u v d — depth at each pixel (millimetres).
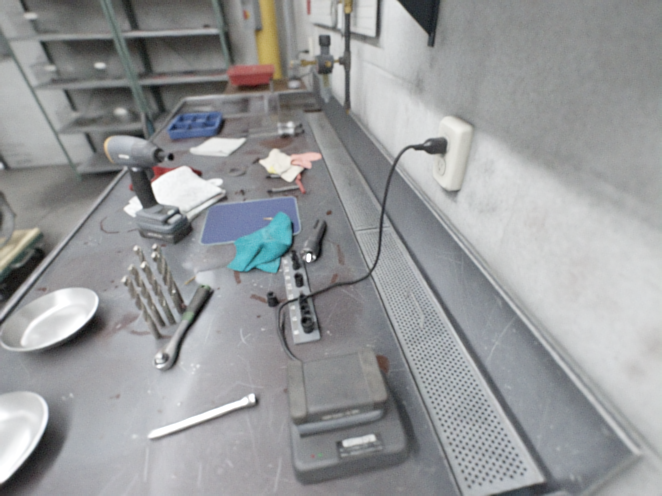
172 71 3285
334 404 383
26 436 453
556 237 384
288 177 1135
